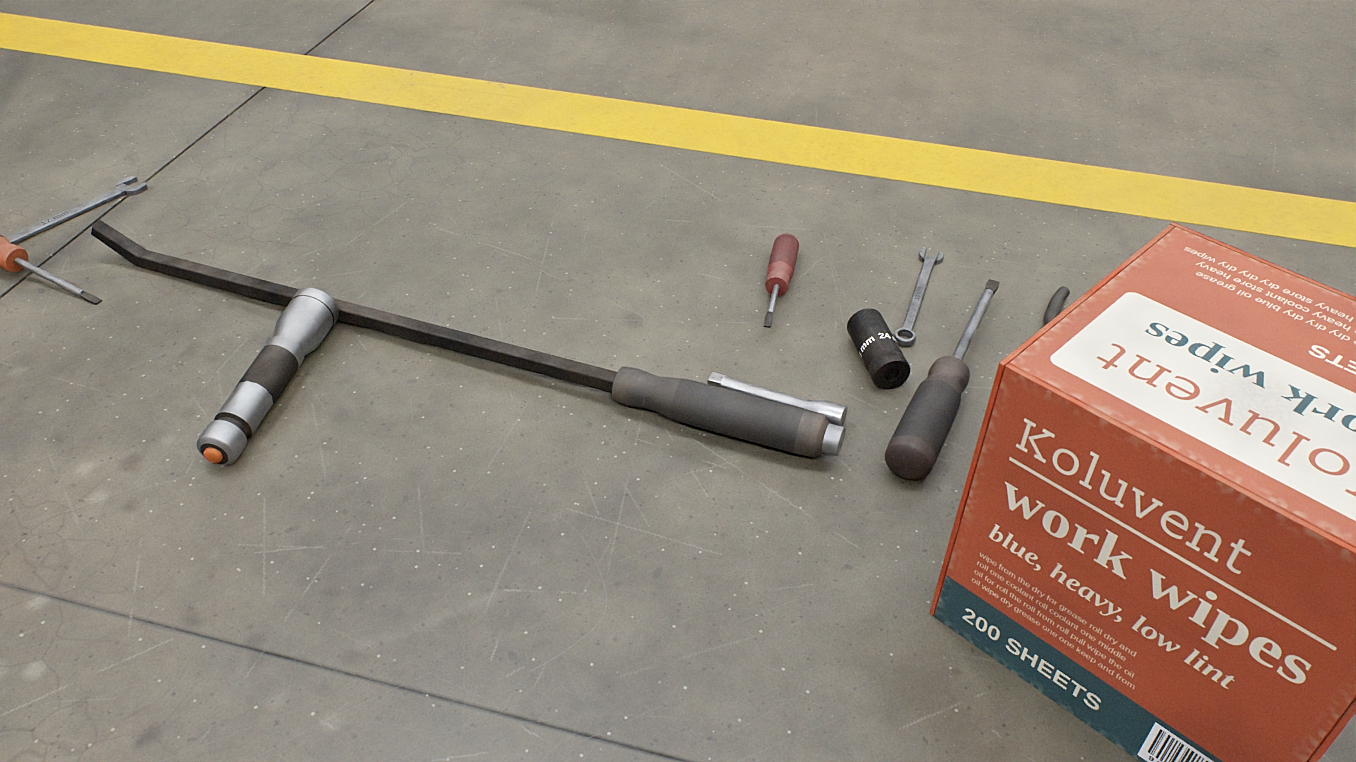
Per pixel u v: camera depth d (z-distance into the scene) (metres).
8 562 0.812
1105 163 1.297
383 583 0.803
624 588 0.803
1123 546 0.630
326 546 0.829
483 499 0.868
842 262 1.130
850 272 1.116
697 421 0.917
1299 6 1.680
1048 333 0.656
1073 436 0.619
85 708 0.720
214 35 1.537
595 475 0.890
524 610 0.786
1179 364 0.635
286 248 1.134
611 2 1.650
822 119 1.371
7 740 0.702
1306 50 1.554
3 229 1.153
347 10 1.612
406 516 0.853
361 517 0.852
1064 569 0.672
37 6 1.605
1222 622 0.604
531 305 1.065
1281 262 1.142
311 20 1.582
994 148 1.321
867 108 1.396
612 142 1.318
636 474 0.892
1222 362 0.637
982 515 0.702
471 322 1.043
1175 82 1.468
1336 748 0.712
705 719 0.721
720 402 0.907
